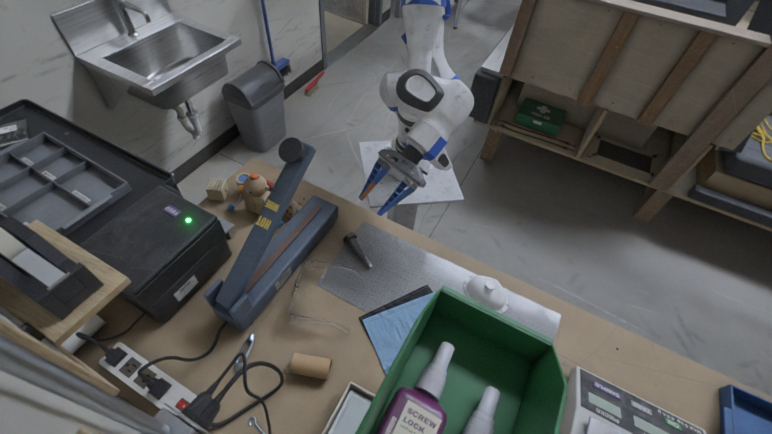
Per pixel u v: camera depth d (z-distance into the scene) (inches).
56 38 59.18
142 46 67.36
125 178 48.81
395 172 55.24
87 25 61.71
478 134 111.09
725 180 78.97
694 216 95.97
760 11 70.55
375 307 37.01
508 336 17.92
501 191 97.38
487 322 18.00
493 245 86.68
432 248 41.77
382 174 36.76
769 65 60.79
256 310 34.61
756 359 73.58
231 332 34.71
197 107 88.34
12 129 51.64
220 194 42.91
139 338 33.89
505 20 158.62
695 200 81.61
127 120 74.78
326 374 31.62
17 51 55.70
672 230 92.66
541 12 72.51
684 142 74.69
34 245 17.73
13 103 55.08
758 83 62.93
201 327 34.83
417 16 35.81
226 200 44.24
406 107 35.37
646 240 90.24
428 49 38.69
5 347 10.02
